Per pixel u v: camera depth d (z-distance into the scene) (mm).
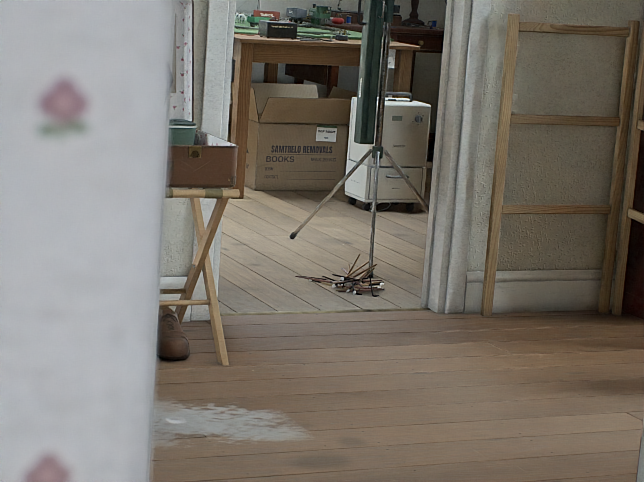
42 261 167
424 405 4379
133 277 172
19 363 168
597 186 5641
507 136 5386
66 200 167
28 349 168
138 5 166
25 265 166
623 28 5491
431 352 4951
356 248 6529
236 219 6980
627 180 5583
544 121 5438
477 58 5342
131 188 170
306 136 7838
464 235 5451
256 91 8106
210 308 4713
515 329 5333
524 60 5429
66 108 165
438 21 9697
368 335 5105
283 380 4520
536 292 5604
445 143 5421
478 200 5463
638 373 4884
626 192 5588
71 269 168
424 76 9731
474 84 5356
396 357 4861
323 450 3931
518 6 5381
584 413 4413
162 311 4755
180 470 3710
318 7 8362
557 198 5586
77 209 167
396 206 7635
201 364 4622
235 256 6186
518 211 5465
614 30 5478
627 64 5519
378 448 3978
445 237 5440
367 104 6208
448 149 5403
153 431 3979
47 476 172
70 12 163
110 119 167
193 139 4734
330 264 6168
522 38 5410
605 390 4664
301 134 7826
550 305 5637
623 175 5599
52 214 166
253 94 7707
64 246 168
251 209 7258
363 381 4570
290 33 7504
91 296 170
